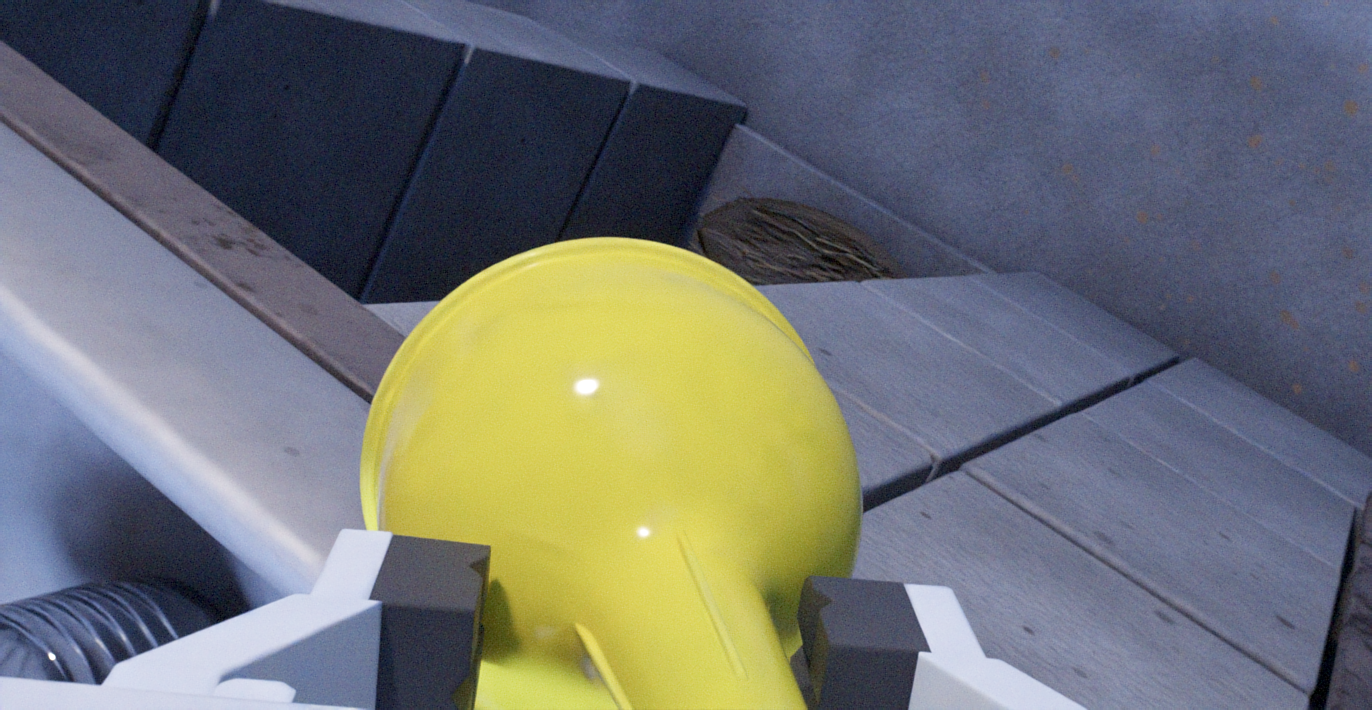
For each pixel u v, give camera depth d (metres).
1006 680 0.124
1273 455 0.828
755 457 0.147
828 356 0.568
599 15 1.253
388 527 0.155
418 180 0.869
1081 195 1.073
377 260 0.883
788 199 1.159
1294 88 1.002
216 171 0.726
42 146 0.376
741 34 1.192
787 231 1.114
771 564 0.147
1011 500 0.505
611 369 0.147
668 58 1.225
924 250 1.110
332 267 0.848
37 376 0.285
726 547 0.142
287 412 0.301
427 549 0.136
